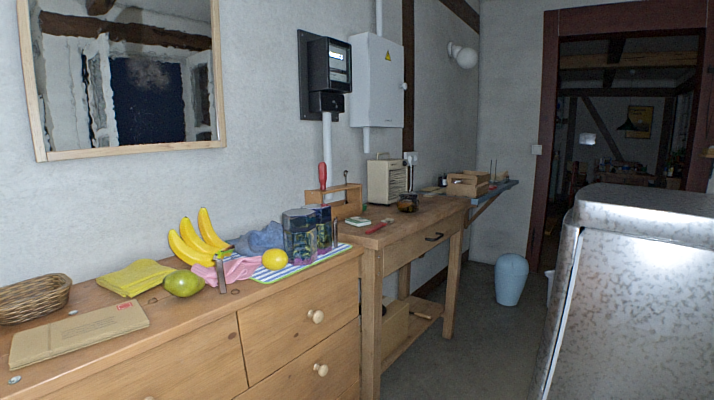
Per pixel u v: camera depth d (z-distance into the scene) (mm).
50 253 678
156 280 713
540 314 2156
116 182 776
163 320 574
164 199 885
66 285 597
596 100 5659
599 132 5762
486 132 2855
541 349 1223
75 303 629
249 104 1053
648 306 917
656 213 872
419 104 1964
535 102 2543
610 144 5689
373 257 1094
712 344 798
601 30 2114
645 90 5107
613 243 966
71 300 640
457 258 1794
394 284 2052
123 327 523
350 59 1237
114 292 684
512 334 1948
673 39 2972
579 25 2195
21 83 578
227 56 957
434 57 2040
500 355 1756
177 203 918
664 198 1063
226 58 956
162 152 859
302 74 1193
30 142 613
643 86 5112
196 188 958
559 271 1119
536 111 2556
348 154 1501
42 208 653
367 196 1605
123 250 815
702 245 797
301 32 1151
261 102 1088
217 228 1036
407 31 1737
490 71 2701
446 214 1480
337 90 1214
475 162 2978
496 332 1981
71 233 709
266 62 1073
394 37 1649
